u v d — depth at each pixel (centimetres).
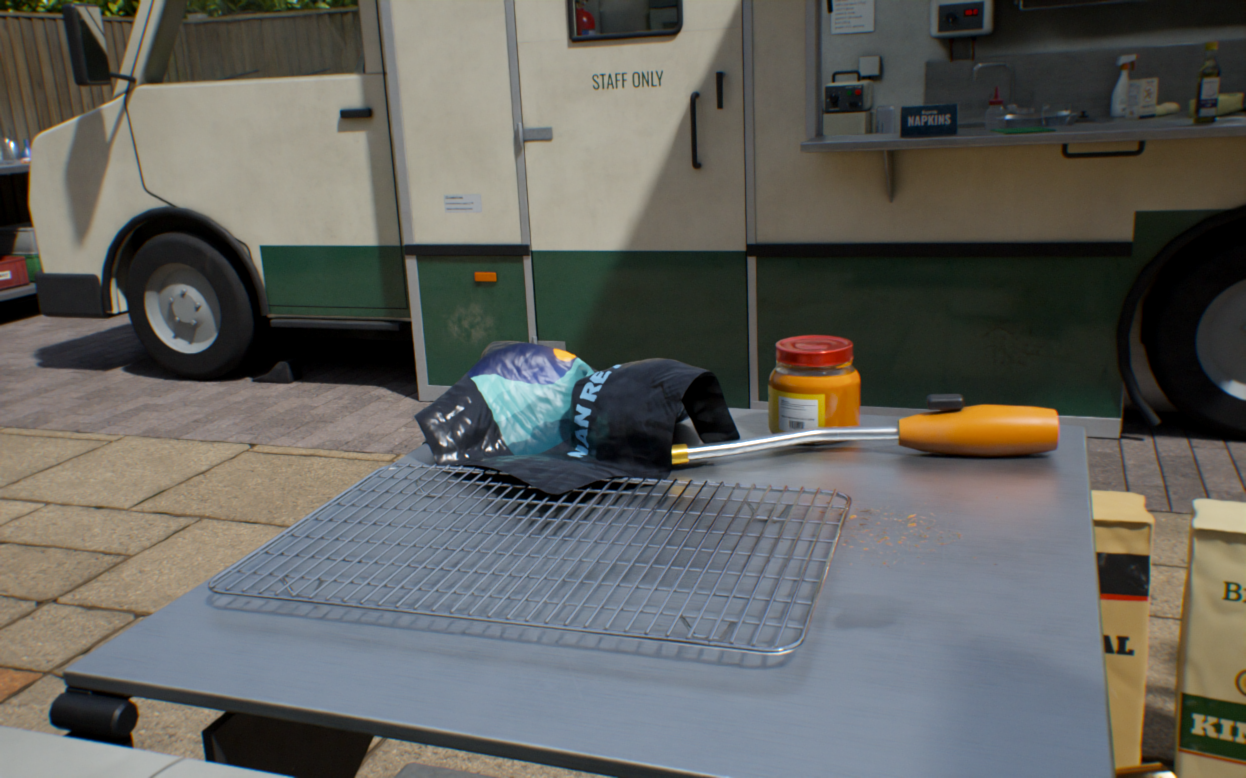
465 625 73.5
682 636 70.4
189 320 523.5
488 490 97.4
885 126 429.4
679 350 430.5
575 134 423.3
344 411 468.7
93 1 1029.8
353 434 436.9
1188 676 194.8
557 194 431.9
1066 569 76.7
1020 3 531.9
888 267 395.6
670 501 92.5
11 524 364.8
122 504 376.3
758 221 407.4
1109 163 363.7
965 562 78.5
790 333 413.7
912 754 57.4
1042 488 90.9
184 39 902.0
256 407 482.2
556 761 59.7
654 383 98.4
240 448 428.2
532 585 78.7
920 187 385.2
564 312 443.4
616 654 68.7
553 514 91.2
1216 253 362.3
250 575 83.1
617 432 99.9
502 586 78.8
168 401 499.8
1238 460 359.3
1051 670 64.5
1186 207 359.4
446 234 452.8
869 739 58.8
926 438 98.3
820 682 64.4
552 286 442.3
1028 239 377.5
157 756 46.7
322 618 75.7
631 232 425.3
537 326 449.1
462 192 445.7
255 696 66.5
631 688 64.9
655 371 99.1
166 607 78.8
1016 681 63.5
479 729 61.7
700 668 66.6
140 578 317.6
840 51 592.8
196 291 519.8
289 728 76.4
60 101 793.5
